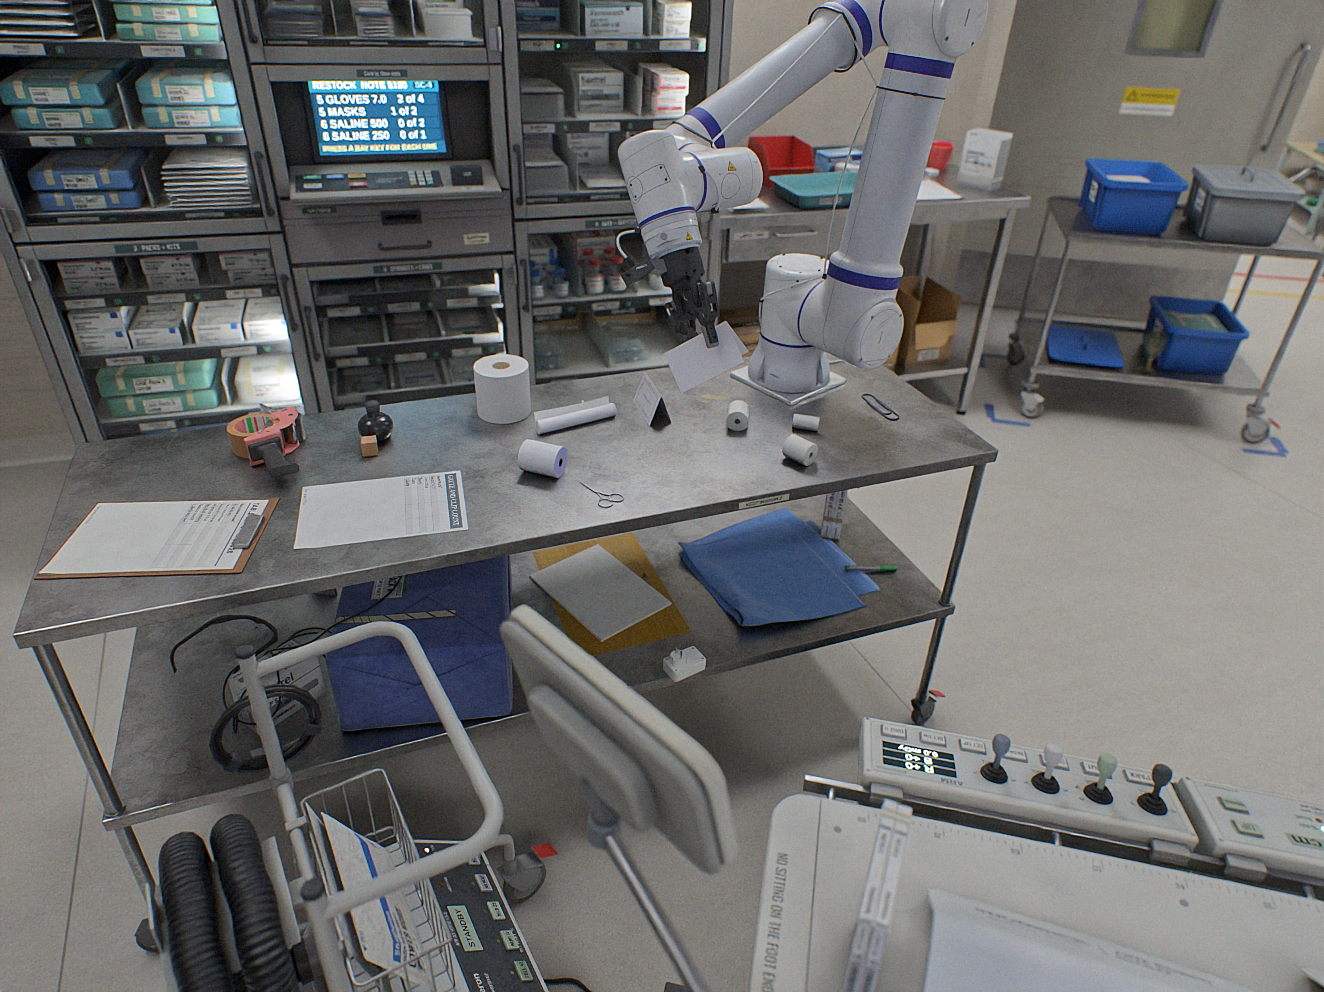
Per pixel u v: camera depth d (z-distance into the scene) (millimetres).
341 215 2600
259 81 2374
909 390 2200
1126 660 2678
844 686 2546
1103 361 3892
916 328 3751
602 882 2011
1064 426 3918
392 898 1346
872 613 2164
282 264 2620
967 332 4788
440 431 1955
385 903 1316
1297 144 6874
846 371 2282
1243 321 5025
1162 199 3511
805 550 2363
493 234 2759
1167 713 2505
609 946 1890
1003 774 1297
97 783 1584
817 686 2542
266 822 2119
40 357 3242
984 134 3443
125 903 1946
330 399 2871
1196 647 2739
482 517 1684
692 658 1969
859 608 2178
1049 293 5004
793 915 1119
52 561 1529
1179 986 969
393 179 2602
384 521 1660
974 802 1272
